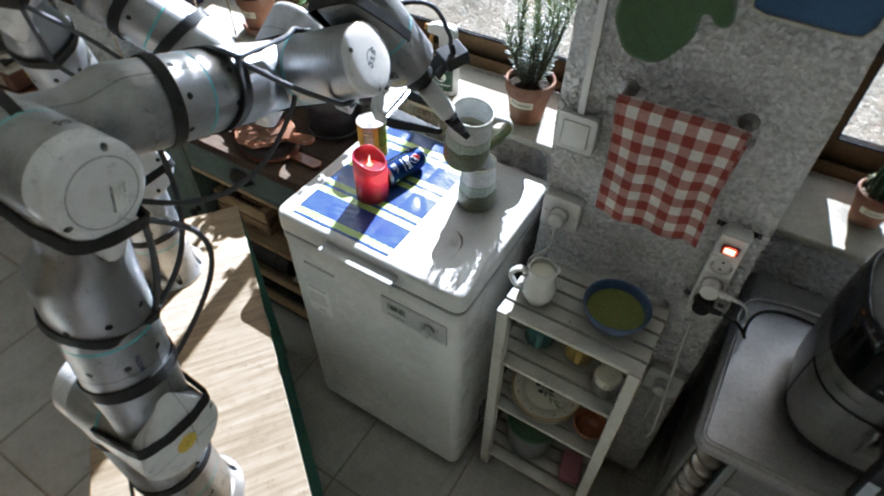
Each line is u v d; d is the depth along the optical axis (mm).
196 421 770
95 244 537
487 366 1658
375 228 1357
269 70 764
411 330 1409
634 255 1276
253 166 1632
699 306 1173
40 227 522
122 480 1098
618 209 1125
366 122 1479
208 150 1714
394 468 1836
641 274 1300
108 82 598
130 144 621
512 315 1286
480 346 1497
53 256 544
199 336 1324
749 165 1009
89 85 595
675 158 1001
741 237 1065
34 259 556
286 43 806
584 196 1251
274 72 793
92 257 555
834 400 972
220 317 1361
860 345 901
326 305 1578
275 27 1019
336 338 1682
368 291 1403
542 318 1279
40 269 553
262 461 1123
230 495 1047
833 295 1342
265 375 1254
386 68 815
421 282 1249
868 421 942
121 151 527
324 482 1805
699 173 992
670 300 1303
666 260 1237
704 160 972
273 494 1080
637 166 1042
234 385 1237
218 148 1680
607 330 1191
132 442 726
